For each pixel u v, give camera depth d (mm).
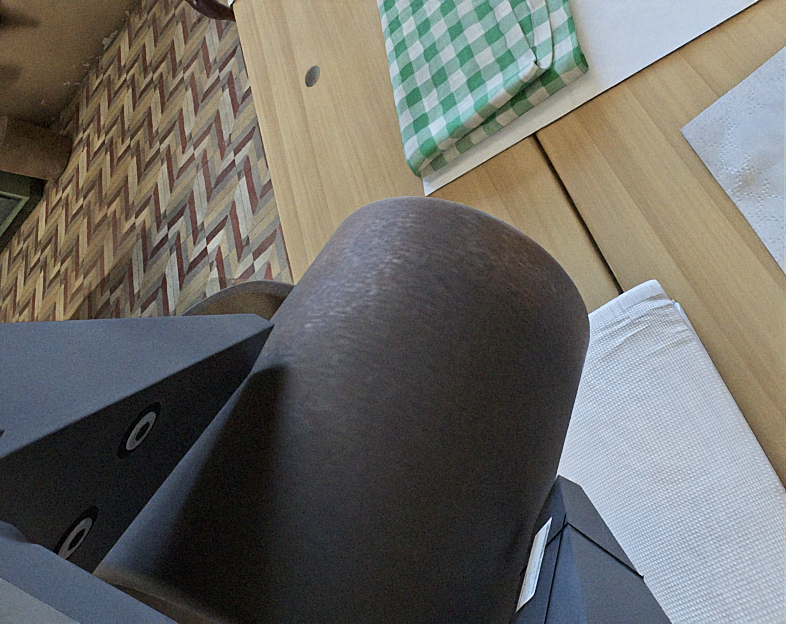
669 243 279
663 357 239
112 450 86
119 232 2454
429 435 121
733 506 211
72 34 3010
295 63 513
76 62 3122
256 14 577
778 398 236
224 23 2372
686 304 267
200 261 2019
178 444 112
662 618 94
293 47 521
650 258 282
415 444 119
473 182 359
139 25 2920
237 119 2115
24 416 69
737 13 287
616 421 241
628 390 241
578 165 319
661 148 293
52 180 3052
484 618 114
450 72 381
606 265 300
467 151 367
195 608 98
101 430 80
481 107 346
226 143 2118
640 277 283
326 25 499
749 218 258
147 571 103
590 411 250
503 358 139
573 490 126
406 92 399
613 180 304
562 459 256
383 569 105
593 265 298
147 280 2206
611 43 324
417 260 148
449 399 127
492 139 357
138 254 2303
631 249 289
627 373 243
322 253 167
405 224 158
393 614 102
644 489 229
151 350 98
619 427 240
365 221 165
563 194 321
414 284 143
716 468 218
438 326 136
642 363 242
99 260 2500
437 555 111
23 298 2909
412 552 109
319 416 120
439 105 379
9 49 2959
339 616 99
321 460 114
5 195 3020
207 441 123
